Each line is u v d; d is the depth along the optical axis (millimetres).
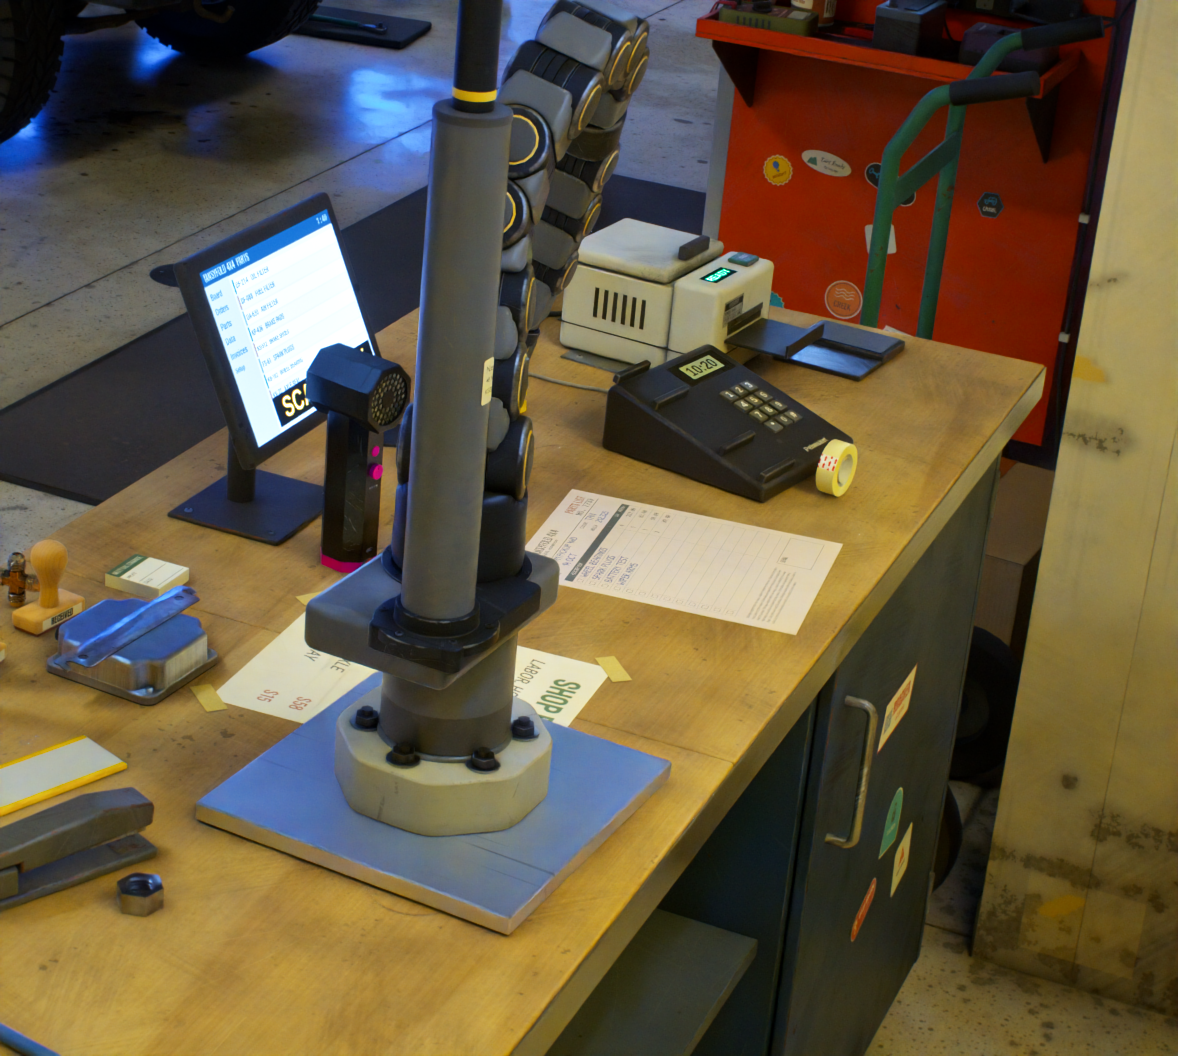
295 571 2292
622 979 2489
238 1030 1650
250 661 2124
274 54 7877
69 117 7032
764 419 2624
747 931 2577
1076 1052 3326
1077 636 3292
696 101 7772
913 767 2941
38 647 2116
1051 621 3300
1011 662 3878
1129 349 3137
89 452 4872
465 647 1727
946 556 2835
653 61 8205
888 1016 3366
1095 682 3303
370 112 7342
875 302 3363
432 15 8549
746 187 5007
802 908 2557
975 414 2805
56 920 1749
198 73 7588
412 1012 1684
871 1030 3078
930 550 2742
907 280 4934
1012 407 2841
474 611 1748
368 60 7906
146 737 1992
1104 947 3424
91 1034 1633
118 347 5419
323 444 2572
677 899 2599
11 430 4940
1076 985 3461
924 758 2994
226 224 6264
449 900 1789
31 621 2127
